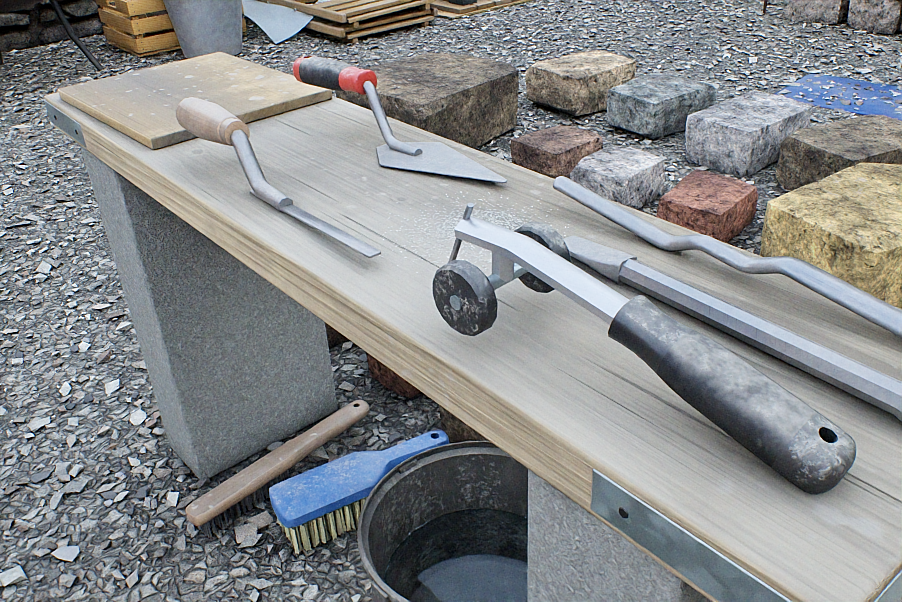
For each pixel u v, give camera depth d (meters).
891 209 1.307
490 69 2.058
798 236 1.306
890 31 2.800
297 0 3.663
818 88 2.329
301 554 0.950
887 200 1.336
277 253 0.567
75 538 0.986
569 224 0.577
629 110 2.031
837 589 0.304
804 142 1.677
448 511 0.845
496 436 0.430
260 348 1.037
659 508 0.348
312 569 0.930
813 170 1.674
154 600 0.903
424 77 2.018
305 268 0.542
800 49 2.685
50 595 0.917
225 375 1.017
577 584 0.432
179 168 0.704
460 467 0.825
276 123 0.795
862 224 1.262
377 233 0.578
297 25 3.188
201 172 0.693
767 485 0.352
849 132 1.714
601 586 0.415
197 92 0.856
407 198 0.628
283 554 0.942
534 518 0.441
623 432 0.385
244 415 1.061
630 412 0.397
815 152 1.657
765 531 0.330
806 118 1.886
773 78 2.427
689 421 0.390
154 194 0.734
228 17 2.854
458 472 0.827
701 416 0.393
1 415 1.198
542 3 3.463
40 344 1.362
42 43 3.277
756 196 1.587
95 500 1.039
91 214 1.804
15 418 1.185
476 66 2.088
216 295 0.965
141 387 1.243
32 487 1.066
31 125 2.373
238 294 0.985
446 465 0.819
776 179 1.806
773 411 0.347
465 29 3.153
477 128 2.012
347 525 0.968
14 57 3.062
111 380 1.263
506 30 3.082
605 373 0.425
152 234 0.882
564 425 0.391
